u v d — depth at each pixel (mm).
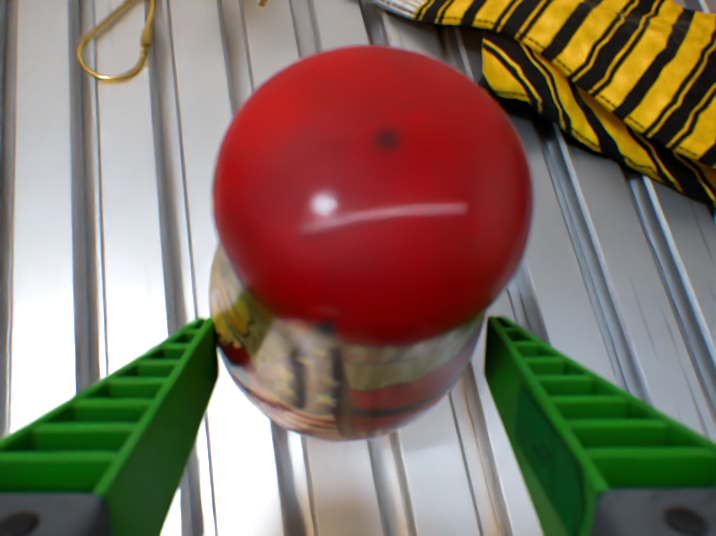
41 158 232
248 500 195
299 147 85
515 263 91
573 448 86
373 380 109
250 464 199
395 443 206
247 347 120
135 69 247
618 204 246
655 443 94
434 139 86
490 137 90
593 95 241
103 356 219
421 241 83
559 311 228
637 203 261
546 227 240
